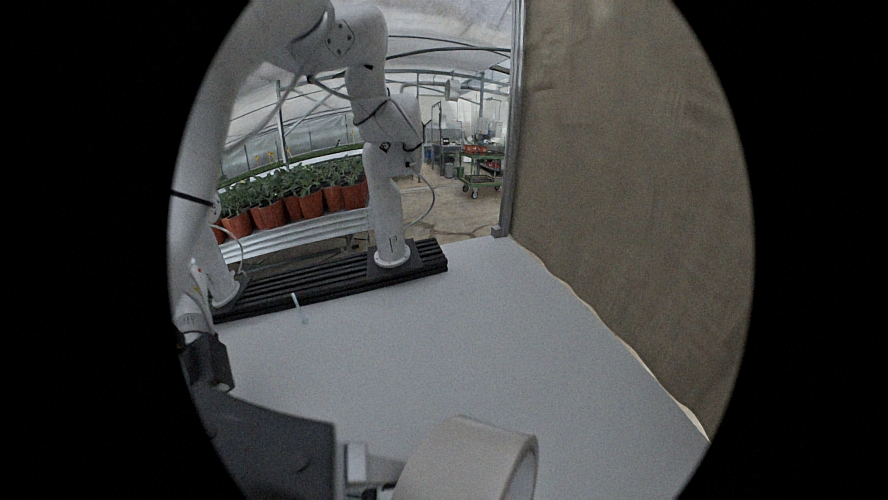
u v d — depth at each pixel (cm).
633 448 19.6
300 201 96.0
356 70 23.8
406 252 60.6
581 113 41.7
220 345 14.3
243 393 21.6
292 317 41.5
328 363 33.9
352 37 16.5
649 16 16.6
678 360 23.8
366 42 18.1
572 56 39.2
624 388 29.5
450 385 34.0
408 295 53.6
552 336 43.2
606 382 31.7
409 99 34.4
